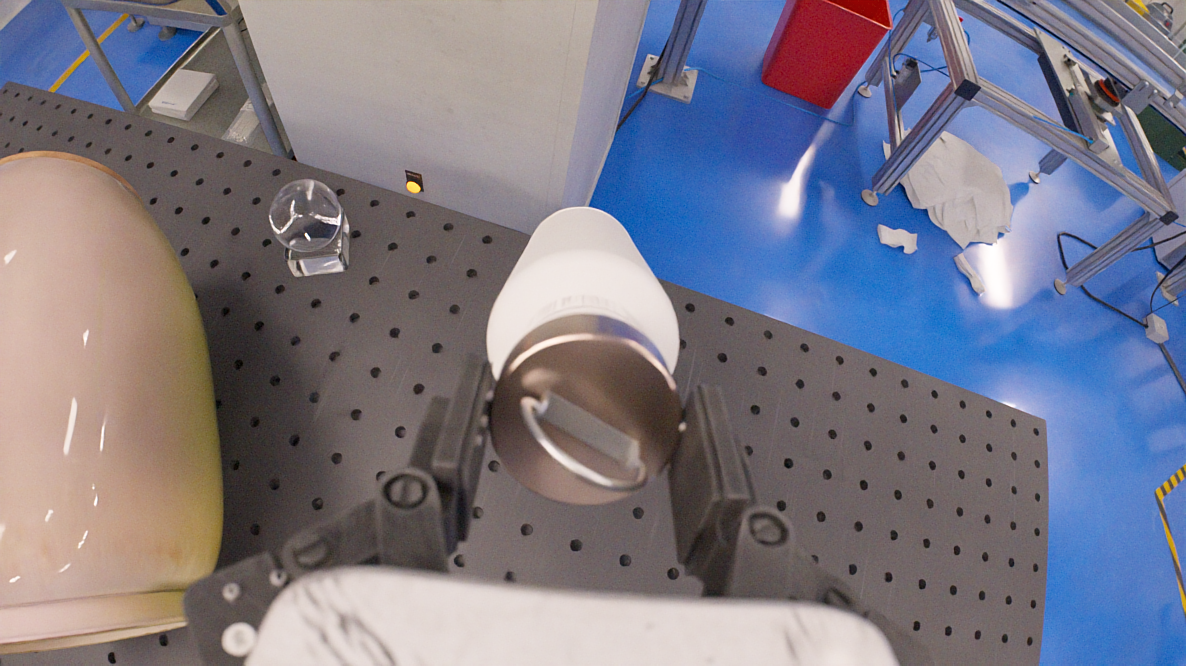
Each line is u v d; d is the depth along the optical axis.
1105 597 1.296
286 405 0.537
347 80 0.705
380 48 0.641
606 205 1.624
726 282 1.572
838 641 0.074
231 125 0.955
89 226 0.317
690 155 1.770
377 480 0.528
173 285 0.385
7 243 0.257
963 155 1.843
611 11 0.668
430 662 0.063
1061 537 1.373
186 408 0.352
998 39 2.745
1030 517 0.609
